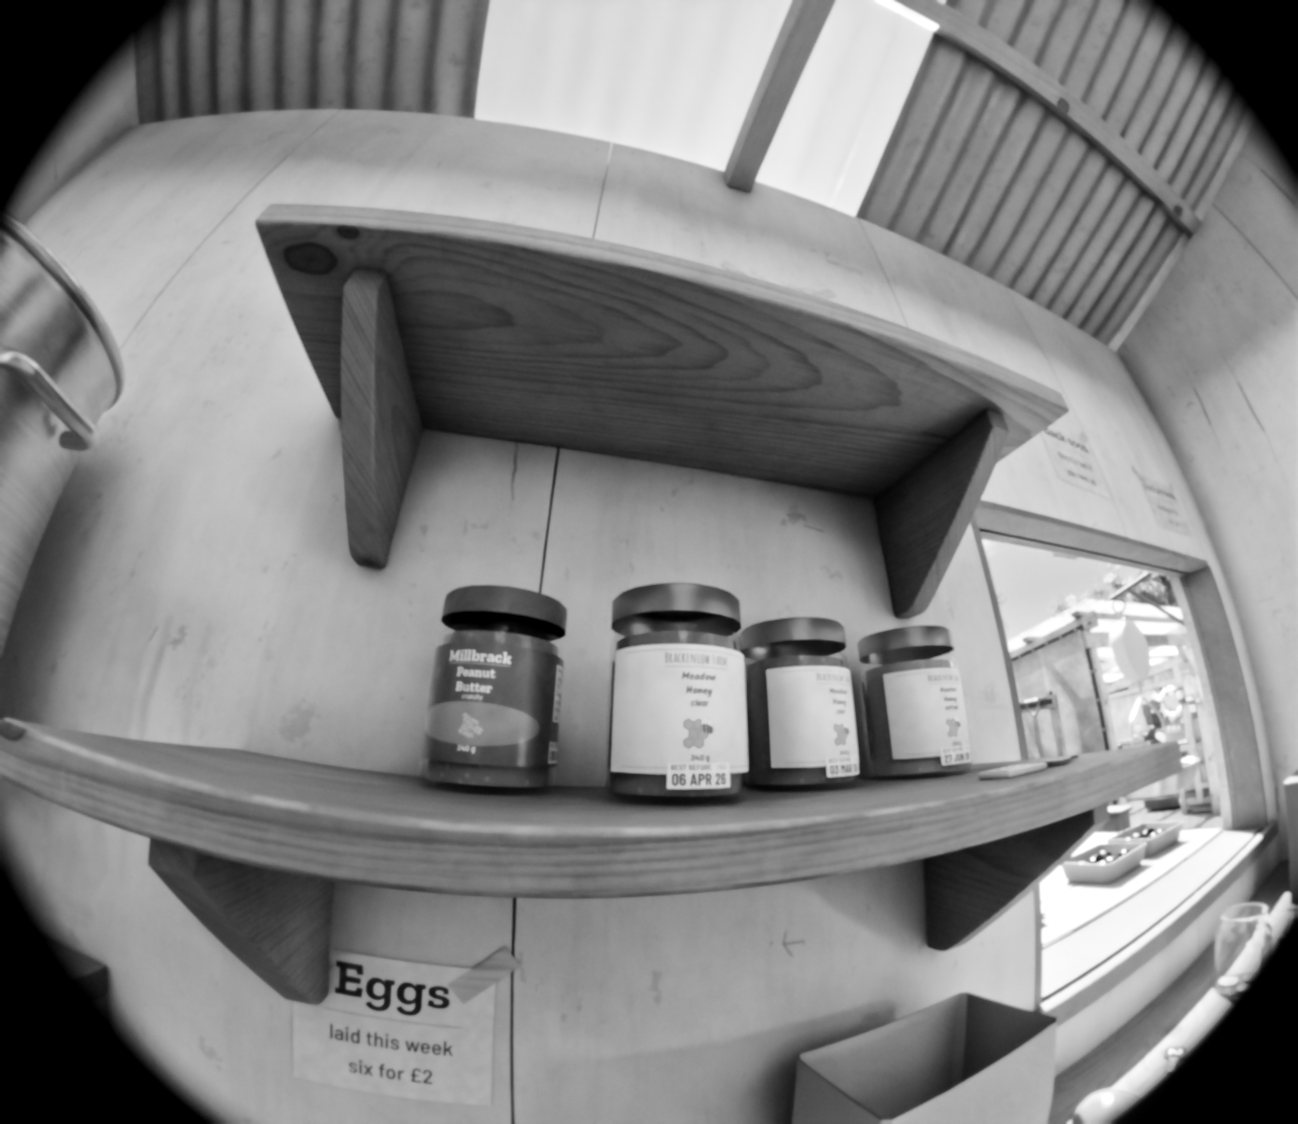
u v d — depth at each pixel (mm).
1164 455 838
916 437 381
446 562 343
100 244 365
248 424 341
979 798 169
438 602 329
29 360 132
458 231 227
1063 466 637
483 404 354
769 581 408
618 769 212
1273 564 621
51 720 204
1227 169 634
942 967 298
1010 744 403
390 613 317
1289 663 559
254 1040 172
